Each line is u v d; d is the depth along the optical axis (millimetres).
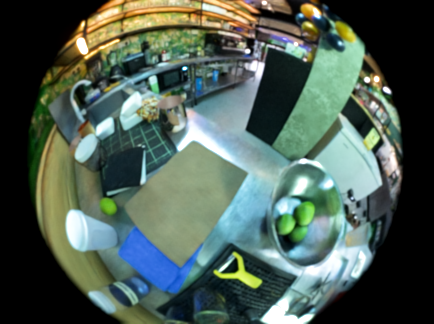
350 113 787
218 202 271
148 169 309
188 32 1247
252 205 274
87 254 97
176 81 1399
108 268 119
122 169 290
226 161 340
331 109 672
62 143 218
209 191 286
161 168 313
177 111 325
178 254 176
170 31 1034
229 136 406
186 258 172
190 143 370
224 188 292
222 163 335
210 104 2070
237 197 286
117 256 155
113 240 167
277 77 901
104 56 609
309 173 249
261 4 923
